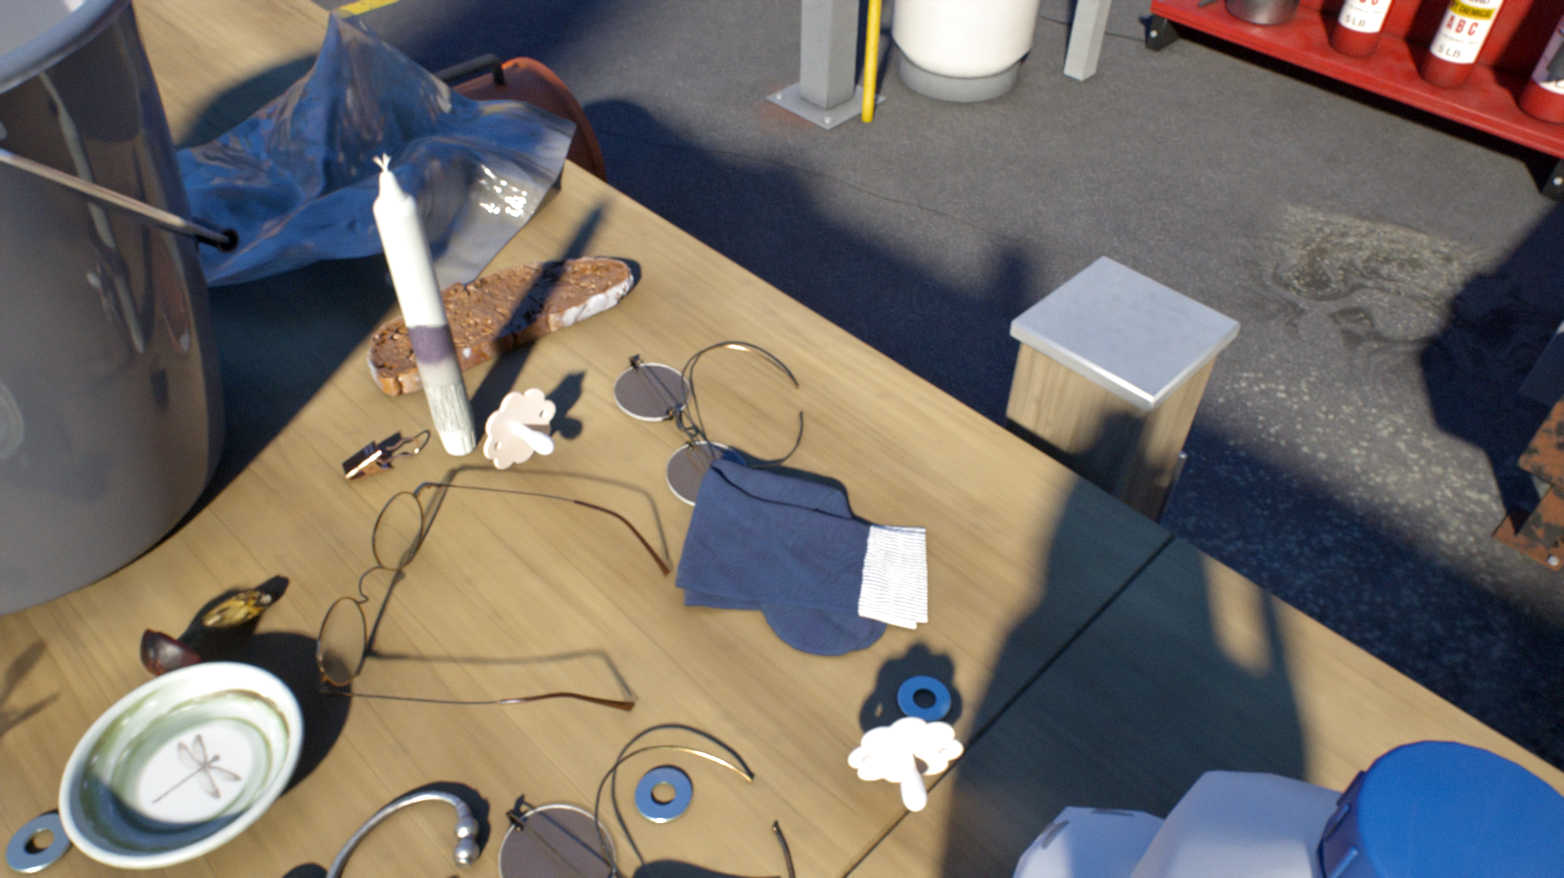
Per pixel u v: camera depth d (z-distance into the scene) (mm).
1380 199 2547
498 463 620
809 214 2474
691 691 532
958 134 2732
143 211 451
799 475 635
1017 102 2851
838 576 572
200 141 885
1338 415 2030
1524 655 1663
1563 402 1617
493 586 576
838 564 578
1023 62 3010
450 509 613
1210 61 3027
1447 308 2259
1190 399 700
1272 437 1987
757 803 492
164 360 529
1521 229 2467
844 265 2339
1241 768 508
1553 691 1619
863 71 2961
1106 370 643
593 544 596
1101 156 2667
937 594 576
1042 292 2282
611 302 738
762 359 707
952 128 2753
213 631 532
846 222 2453
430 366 590
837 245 2390
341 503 615
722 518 594
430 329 574
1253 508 1865
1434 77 2691
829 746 513
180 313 536
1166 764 509
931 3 2681
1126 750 514
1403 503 1878
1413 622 1703
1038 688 536
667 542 598
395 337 696
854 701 530
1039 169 2621
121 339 496
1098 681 540
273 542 594
